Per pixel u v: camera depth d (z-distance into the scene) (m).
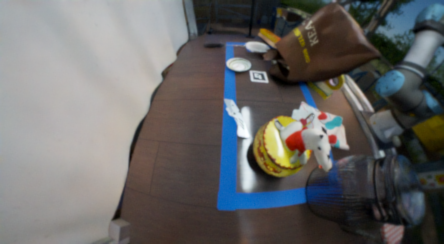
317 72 0.299
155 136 0.286
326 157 0.103
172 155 0.259
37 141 0.050
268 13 3.683
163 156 0.258
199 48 0.542
